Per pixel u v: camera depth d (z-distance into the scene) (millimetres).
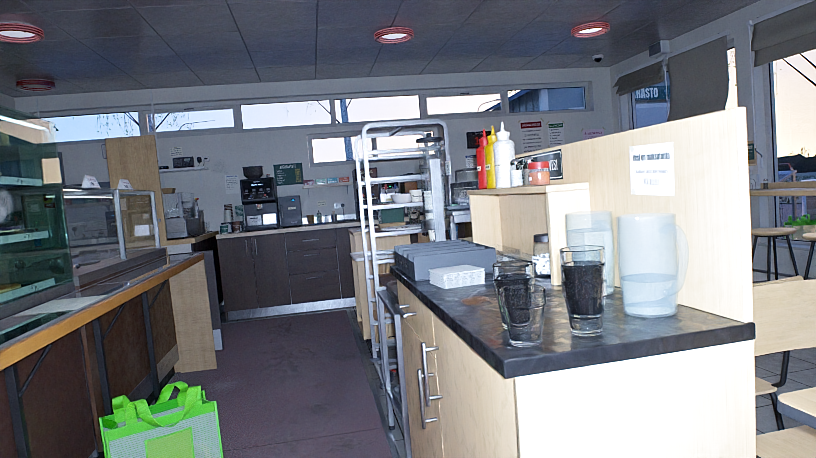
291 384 3454
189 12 3650
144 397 3066
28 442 1775
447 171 2342
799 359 3093
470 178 6471
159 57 4647
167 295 3754
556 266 1362
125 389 2793
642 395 864
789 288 1489
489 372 959
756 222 4660
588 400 848
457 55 5517
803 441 1333
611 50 5813
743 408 900
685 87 5323
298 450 2522
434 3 3909
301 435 2684
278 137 6059
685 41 5311
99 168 5753
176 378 3760
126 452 2098
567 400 841
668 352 862
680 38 5378
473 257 1629
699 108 5108
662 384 869
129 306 2982
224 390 3437
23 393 1756
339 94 6247
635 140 1150
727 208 907
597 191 1326
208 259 3952
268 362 3977
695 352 877
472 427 1112
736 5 4473
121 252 3072
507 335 948
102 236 5774
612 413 857
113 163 4571
